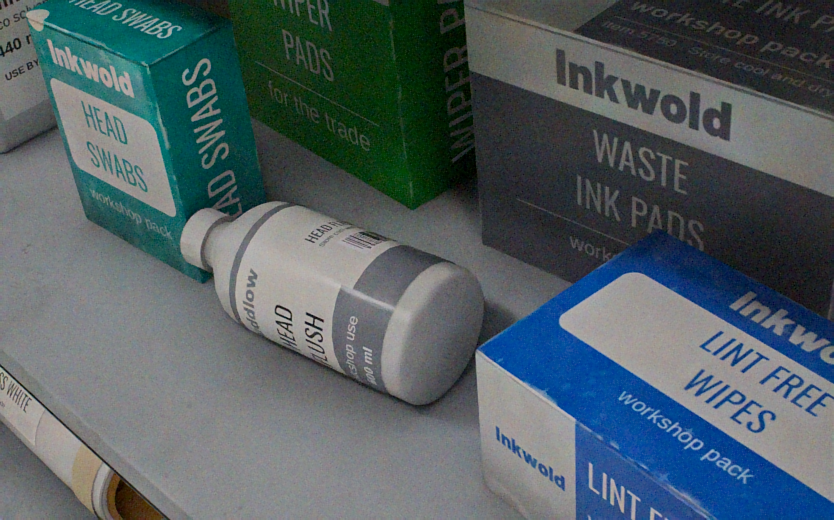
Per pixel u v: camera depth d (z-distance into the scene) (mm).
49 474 1139
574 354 512
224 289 642
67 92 713
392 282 589
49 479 1134
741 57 557
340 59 741
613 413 482
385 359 584
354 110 757
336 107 773
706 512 438
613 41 580
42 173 842
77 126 727
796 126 528
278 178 806
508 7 618
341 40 730
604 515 498
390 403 627
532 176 665
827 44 561
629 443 468
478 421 611
